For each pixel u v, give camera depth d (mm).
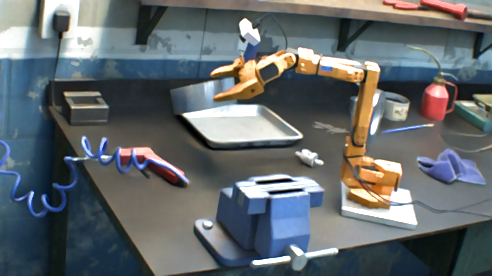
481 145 1868
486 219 1405
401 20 1807
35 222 1676
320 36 1908
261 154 1528
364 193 1343
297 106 1888
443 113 2008
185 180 1299
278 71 1278
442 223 1353
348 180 1352
